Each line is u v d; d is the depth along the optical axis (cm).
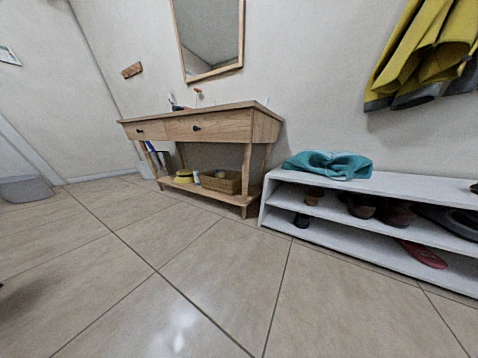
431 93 39.4
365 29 46.2
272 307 39.0
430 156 53.5
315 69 57.3
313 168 53.9
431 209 49.9
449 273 45.3
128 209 91.7
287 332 33.9
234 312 37.7
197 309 38.3
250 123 43.7
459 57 34.4
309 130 69.8
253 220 81.0
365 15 44.9
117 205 97.0
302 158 54.5
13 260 52.7
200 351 30.7
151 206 96.2
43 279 45.8
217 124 50.3
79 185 136.8
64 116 124.4
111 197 110.0
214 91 85.1
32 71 105.0
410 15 35.3
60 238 64.5
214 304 39.5
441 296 42.3
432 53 37.7
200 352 30.6
